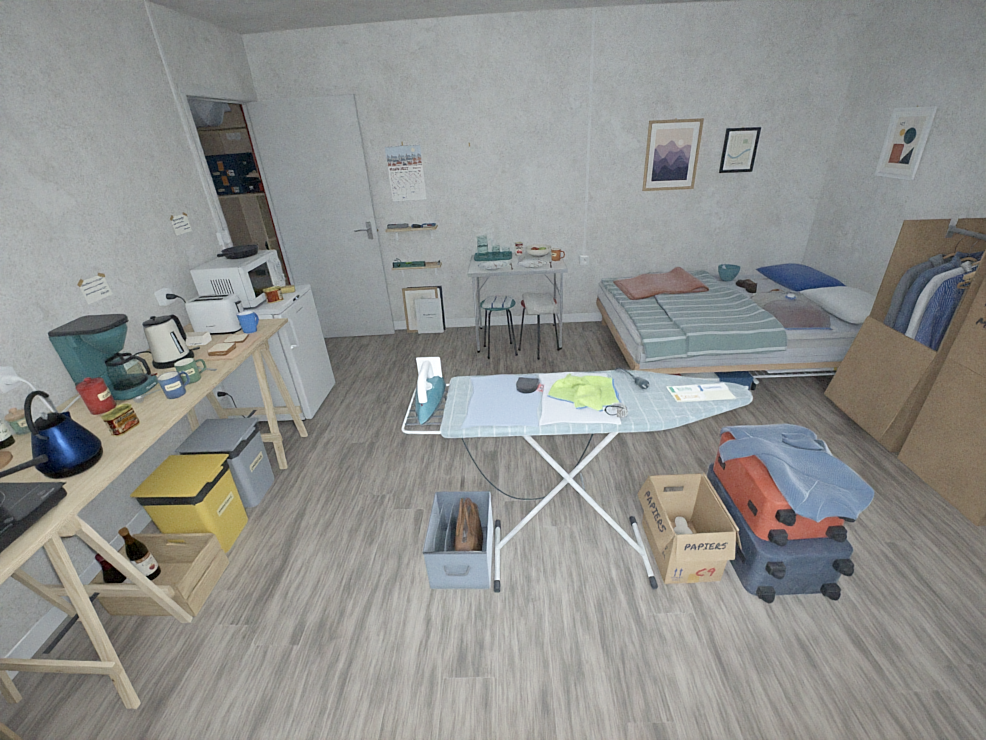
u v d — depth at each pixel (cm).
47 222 181.7
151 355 222.9
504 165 369.2
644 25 320.4
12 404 166.2
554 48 328.6
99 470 142.4
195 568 181.5
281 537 216.0
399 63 334.8
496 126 355.0
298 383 287.8
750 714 140.0
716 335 282.3
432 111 350.5
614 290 372.8
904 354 231.8
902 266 242.7
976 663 147.3
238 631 174.1
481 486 240.7
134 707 149.4
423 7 293.0
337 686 154.6
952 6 249.6
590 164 367.6
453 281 419.2
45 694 154.5
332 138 348.2
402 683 154.7
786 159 362.3
